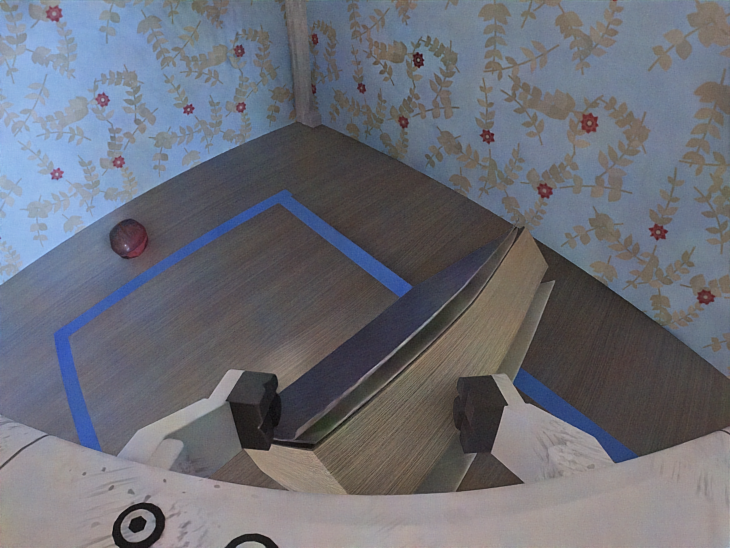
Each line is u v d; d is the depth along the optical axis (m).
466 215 0.634
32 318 0.426
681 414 0.351
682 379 0.389
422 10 0.479
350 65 0.685
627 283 0.484
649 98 0.315
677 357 0.417
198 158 0.749
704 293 0.373
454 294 0.128
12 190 0.422
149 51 0.502
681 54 0.254
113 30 0.423
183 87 0.609
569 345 0.442
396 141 0.731
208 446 0.067
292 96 0.849
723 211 0.304
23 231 0.475
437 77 0.551
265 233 0.585
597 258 0.511
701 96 0.261
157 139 0.635
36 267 0.510
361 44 0.624
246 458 0.332
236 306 0.476
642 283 0.460
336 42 0.668
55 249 0.548
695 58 0.243
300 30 0.700
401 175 0.720
